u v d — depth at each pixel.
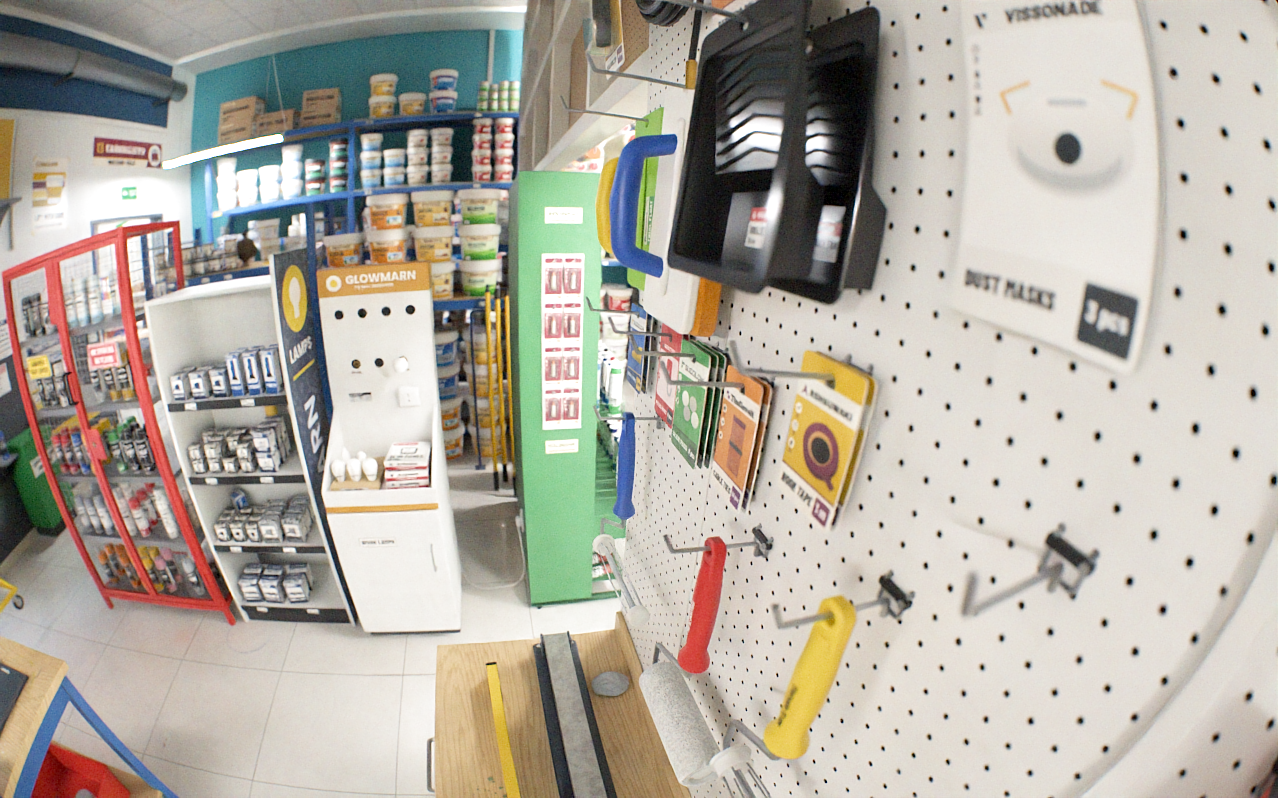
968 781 0.184
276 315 1.490
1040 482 0.179
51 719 0.498
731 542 0.544
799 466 0.363
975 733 0.192
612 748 0.800
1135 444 0.123
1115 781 0.081
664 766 0.748
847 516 0.343
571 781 0.692
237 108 3.717
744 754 0.379
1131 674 0.103
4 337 1.657
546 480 2.032
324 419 1.978
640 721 0.862
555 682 0.890
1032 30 0.111
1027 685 0.166
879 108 0.258
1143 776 0.066
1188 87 0.052
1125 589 0.120
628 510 0.770
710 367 0.523
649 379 0.819
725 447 0.493
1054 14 0.095
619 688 0.919
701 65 0.331
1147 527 0.113
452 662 0.982
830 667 0.268
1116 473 0.133
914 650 0.260
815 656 0.273
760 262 0.256
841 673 0.335
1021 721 0.162
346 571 1.813
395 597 1.909
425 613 1.972
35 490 1.849
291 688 1.639
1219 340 0.075
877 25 0.203
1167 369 0.104
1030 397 0.185
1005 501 0.201
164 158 3.586
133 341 1.327
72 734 0.902
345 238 2.896
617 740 0.818
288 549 1.833
